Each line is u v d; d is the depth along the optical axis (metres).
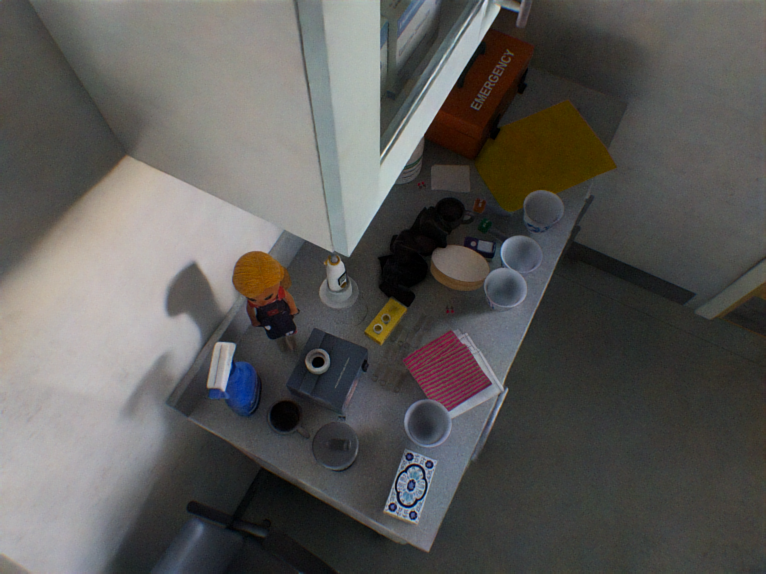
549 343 2.117
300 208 0.561
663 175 1.709
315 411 1.107
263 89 0.423
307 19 0.344
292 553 1.223
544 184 1.321
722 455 1.967
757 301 1.979
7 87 0.495
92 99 0.579
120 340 0.812
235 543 1.254
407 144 0.628
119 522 1.067
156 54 0.452
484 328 1.179
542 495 1.906
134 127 0.587
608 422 2.005
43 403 0.720
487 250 1.212
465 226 1.274
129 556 1.181
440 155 1.350
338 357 1.082
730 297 2.000
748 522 1.884
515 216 1.286
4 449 0.692
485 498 1.900
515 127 1.384
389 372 1.135
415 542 1.018
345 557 1.824
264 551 1.396
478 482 1.920
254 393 1.053
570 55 1.520
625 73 1.488
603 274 2.233
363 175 0.533
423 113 0.633
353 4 0.364
